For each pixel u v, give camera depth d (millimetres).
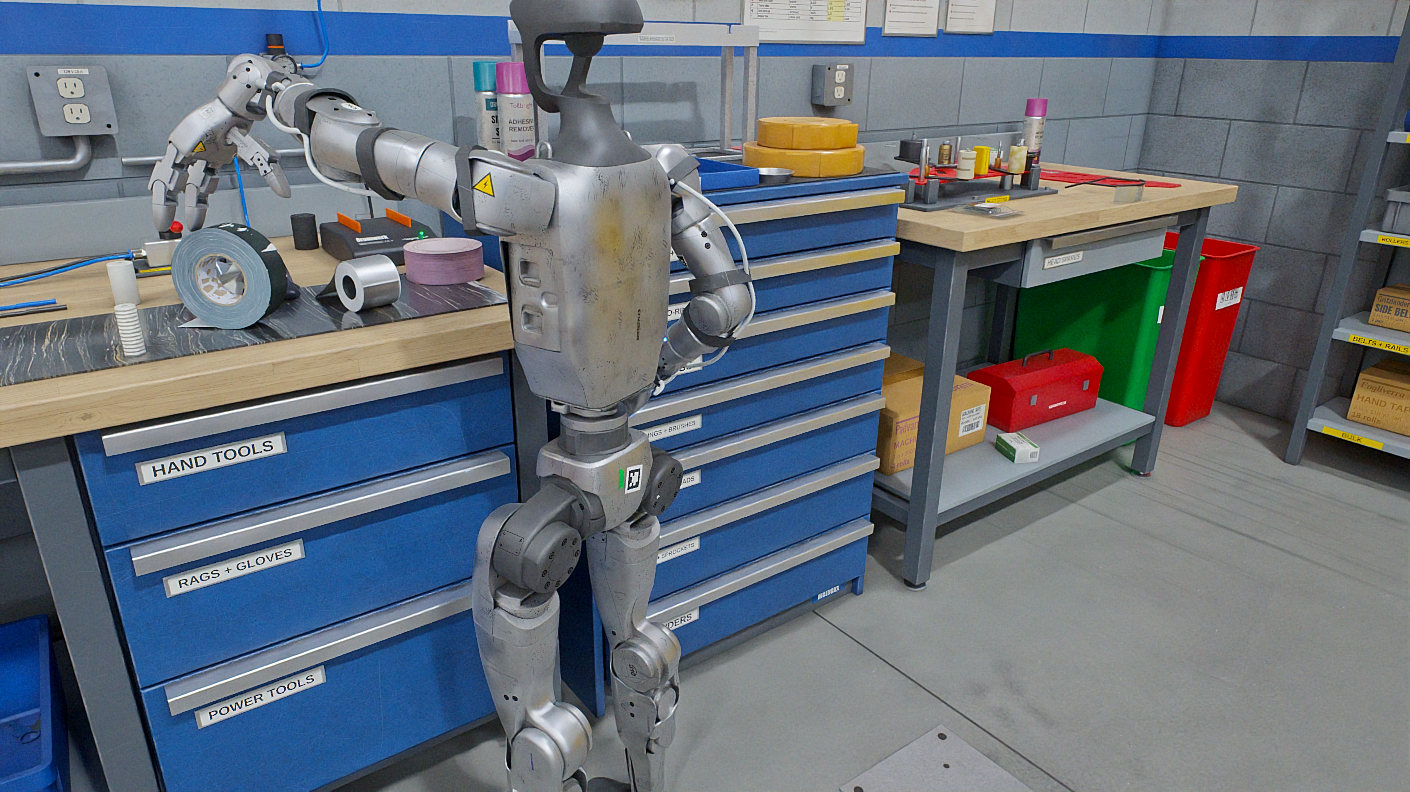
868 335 1894
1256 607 2169
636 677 1378
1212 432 3155
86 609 1049
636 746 1452
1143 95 3370
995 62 2814
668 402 1585
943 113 2742
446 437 1254
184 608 1110
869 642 2023
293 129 979
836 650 1994
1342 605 2181
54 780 1157
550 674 1223
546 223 955
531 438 1345
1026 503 2647
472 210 918
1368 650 2019
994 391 2602
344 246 1462
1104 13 3074
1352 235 2651
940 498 2213
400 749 1366
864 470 1969
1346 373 3023
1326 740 1754
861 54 2471
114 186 1545
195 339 1103
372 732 1327
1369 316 2794
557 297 996
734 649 1993
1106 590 2228
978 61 2766
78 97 1435
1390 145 2842
